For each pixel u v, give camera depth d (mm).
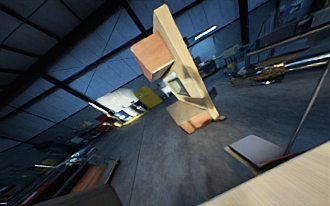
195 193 617
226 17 3576
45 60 2796
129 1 2692
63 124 4027
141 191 826
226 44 4007
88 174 1076
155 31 588
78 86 3522
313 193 121
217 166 694
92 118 4233
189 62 636
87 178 1039
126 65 3575
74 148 4585
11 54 2285
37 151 4039
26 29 2059
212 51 4012
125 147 1838
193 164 804
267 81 1287
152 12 2950
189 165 815
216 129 1032
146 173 980
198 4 3164
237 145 331
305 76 1063
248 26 3628
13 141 3802
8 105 3102
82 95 3592
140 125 2665
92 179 1060
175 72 883
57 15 2170
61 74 3185
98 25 2790
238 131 868
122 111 4029
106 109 4167
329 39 1009
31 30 2126
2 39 1974
